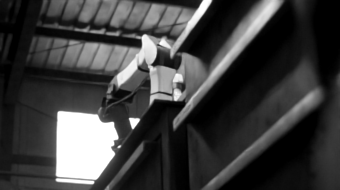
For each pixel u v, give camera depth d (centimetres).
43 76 1564.5
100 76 1606.9
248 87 127.4
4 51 1513.3
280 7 110.8
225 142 134.7
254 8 128.3
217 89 140.1
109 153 1590.4
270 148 116.0
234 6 137.1
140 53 237.7
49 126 1578.3
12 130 1455.1
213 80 133.8
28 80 1605.4
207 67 147.4
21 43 1304.5
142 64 236.3
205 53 149.3
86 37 1463.0
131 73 240.3
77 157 1563.8
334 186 21.6
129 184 191.4
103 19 1440.2
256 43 124.7
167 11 1430.7
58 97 1611.7
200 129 147.6
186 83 158.6
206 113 145.4
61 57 1553.1
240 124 129.0
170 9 1425.7
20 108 1576.7
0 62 1551.1
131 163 178.3
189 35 154.2
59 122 1582.7
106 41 1473.5
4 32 1416.2
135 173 187.0
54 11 1406.9
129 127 245.7
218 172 136.4
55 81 1624.6
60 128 1577.9
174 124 152.1
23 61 1348.9
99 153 1583.2
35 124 1570.0
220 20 143.2
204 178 142.8
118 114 244.5
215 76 133.0
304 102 100.3
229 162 131.9
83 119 1603.0
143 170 180.5
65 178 961.5
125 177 192.5
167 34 1503.6
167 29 1489.0
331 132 23.1
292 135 110.2
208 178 140.8
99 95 1644.6
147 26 1470.0
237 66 132.0
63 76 1579.2
